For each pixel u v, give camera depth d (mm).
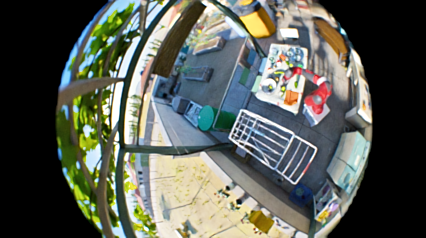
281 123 1830
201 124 2391
